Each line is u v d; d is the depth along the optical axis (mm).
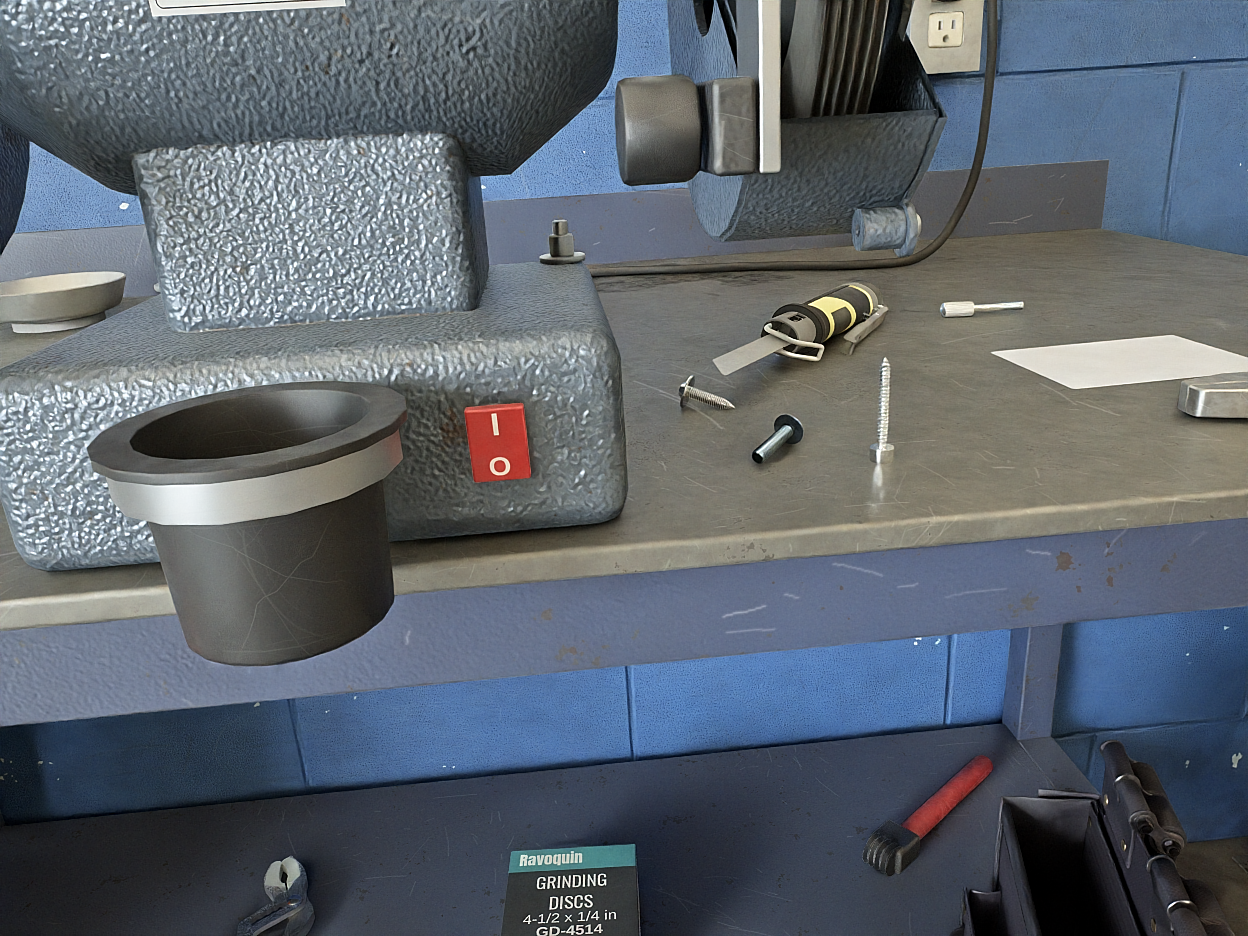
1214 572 391
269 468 235
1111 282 736
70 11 298
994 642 1197
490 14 310
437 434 330
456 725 1172
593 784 1151
